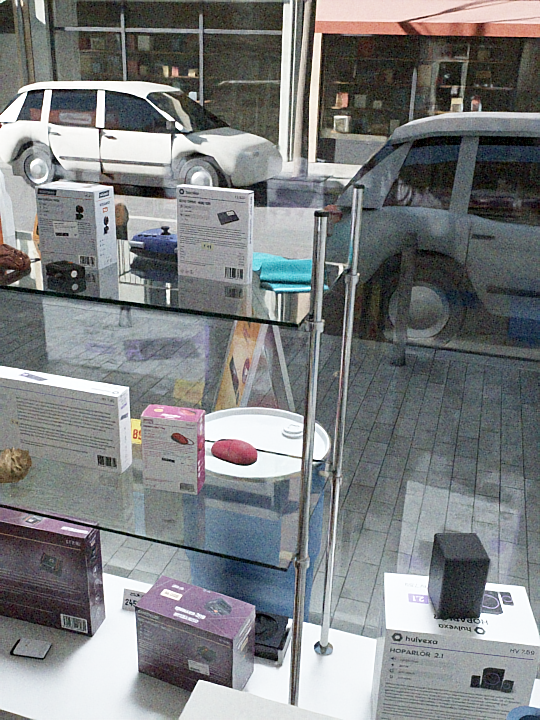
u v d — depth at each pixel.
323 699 1.444
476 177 4.346
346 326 1.279
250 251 1.128
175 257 1.231
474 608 1.232
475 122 4.369
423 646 1.223
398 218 4.439
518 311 4.436
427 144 4.423
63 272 1.113
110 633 1.593
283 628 1.572
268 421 1.985
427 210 4.410
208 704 0.844
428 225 4.394
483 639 1.202
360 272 4.655
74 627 1.584
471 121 4.384
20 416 1.394
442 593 1.217
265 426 1.955
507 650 1.203
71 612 1.569
